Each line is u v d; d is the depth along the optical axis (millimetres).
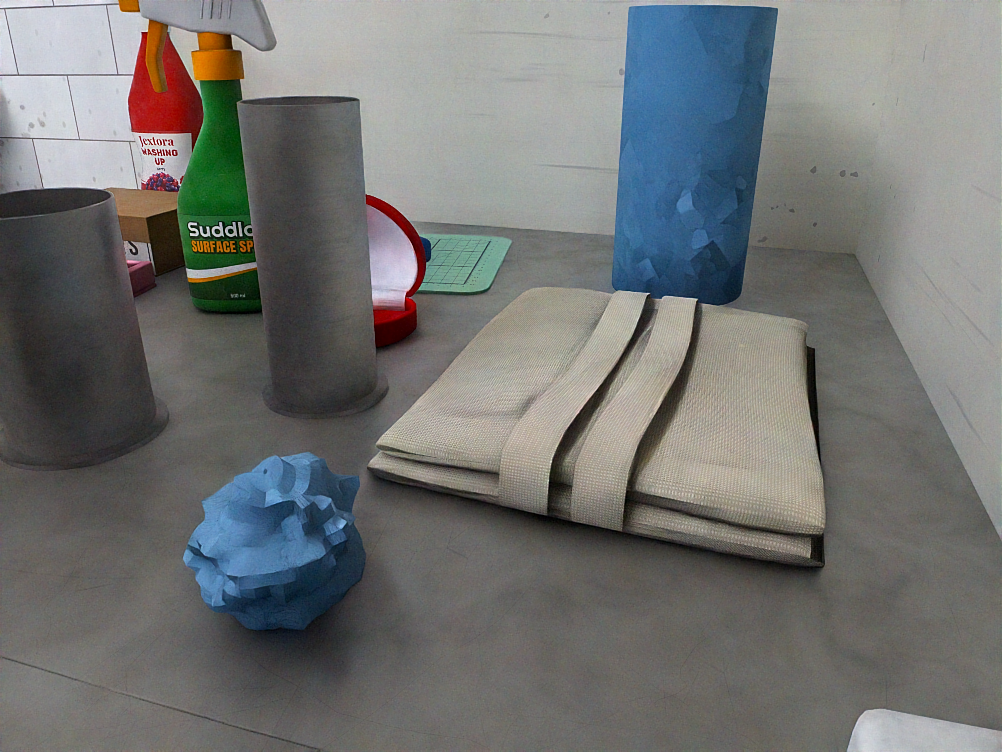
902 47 614
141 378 385
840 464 367
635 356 413
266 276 390
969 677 243
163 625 265
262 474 256
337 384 410
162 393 437
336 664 250
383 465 348
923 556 302
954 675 244
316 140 358
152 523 321
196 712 231
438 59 762
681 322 450
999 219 359
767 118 699
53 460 359
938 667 248
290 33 794
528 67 741
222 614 271
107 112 885
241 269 545
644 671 247
